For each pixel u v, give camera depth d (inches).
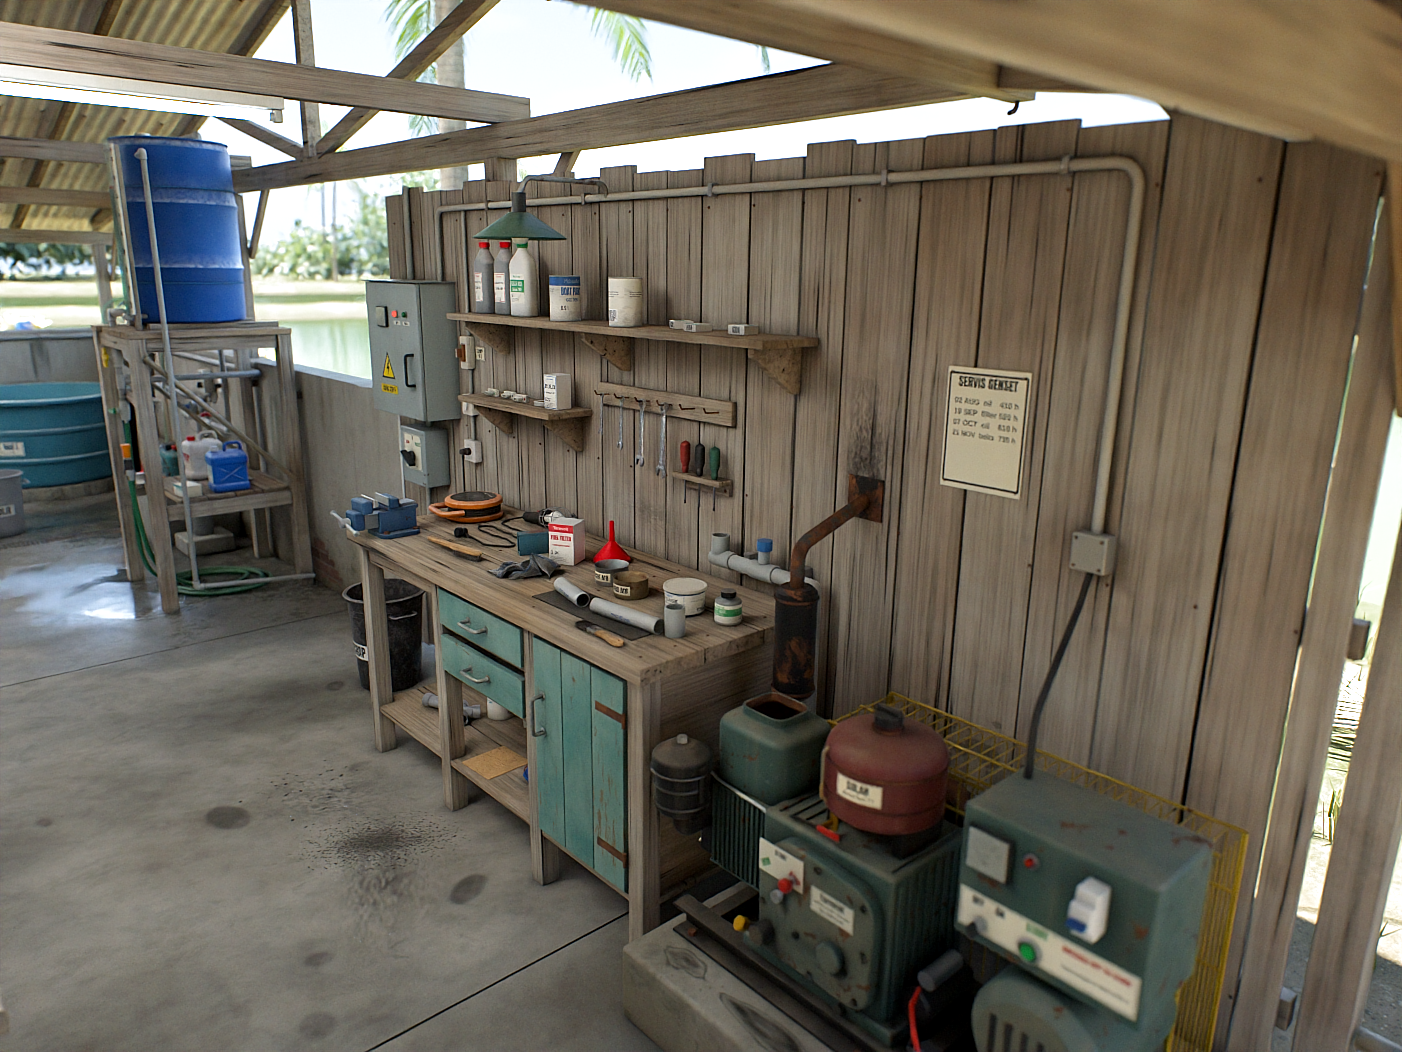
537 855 113.19
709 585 114.35
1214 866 78.52
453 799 128.38
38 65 103.54
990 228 83.97
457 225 149.23
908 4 20.83
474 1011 94.45
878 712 78.05
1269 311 69.12
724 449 113.22
